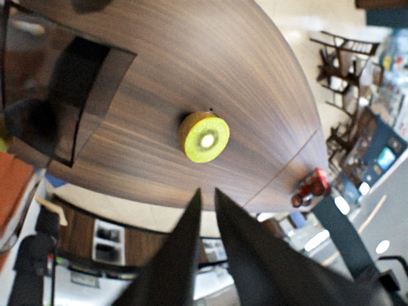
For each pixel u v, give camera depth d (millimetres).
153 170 179
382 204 1529
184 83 122
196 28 88
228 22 89
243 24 93
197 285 2545
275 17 722
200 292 2400
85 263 874
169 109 135
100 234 1773
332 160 2280
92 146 124
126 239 1728
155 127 142
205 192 251
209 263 2720
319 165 405
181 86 123
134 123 130
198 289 2450
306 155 307
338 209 943
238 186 277
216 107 151
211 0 68
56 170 114
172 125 148
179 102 133
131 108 119
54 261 75
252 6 77
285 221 5915
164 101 127
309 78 1296
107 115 113
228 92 143
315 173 361
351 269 493
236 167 233
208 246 3471
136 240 1868
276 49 119
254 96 155
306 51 1024
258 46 113
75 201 1309
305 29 811
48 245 81
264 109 173
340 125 2405
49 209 130
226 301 2566
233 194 292
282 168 298
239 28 96
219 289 2721
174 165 185
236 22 90
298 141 252
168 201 234
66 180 131
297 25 780
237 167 234
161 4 61
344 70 801
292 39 909
